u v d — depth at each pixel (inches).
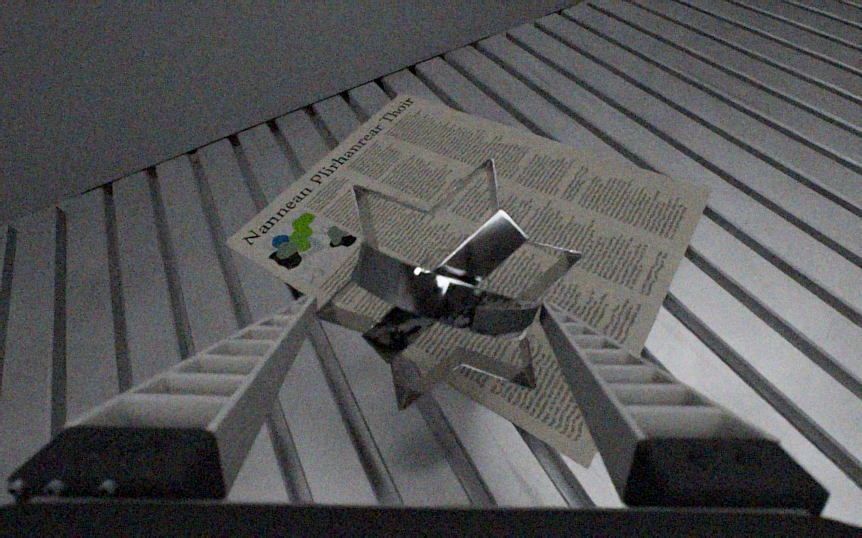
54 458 2.91
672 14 17.79
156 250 12.31
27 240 13.08
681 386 4.17
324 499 8.00
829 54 15.07
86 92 12.42
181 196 13.66
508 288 10.42
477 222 11.79
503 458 8.16
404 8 15.43
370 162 13.74
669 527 2.51
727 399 8.43
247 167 14.99
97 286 11.69
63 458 2.91
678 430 3.82
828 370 8.91
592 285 10.26
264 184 13.62
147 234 12.75
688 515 2.61
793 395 8.36
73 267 12.21
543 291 6.10
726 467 3.10
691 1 18.32
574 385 4.83
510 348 9.48
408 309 5.11
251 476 8.36
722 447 3.30
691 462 3.14
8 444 9.19
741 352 8.97
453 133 14.25
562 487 8.18
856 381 8.49
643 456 3.27
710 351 9.04
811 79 14.43
